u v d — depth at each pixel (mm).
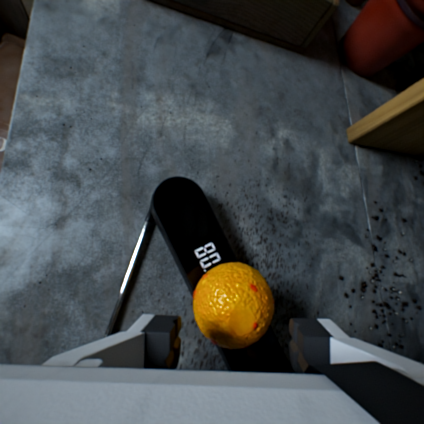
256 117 218
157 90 188
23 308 128
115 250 151
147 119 179
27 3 664
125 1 196
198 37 215
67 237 143
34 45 162
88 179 155
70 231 144
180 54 204
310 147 235
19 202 138
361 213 240
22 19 706
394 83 321
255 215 194
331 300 202
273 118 226
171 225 149
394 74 326
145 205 164
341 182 240
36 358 126
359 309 211
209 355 157
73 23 175
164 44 200
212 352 158
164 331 74
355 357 64
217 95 208
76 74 167
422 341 231
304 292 195
